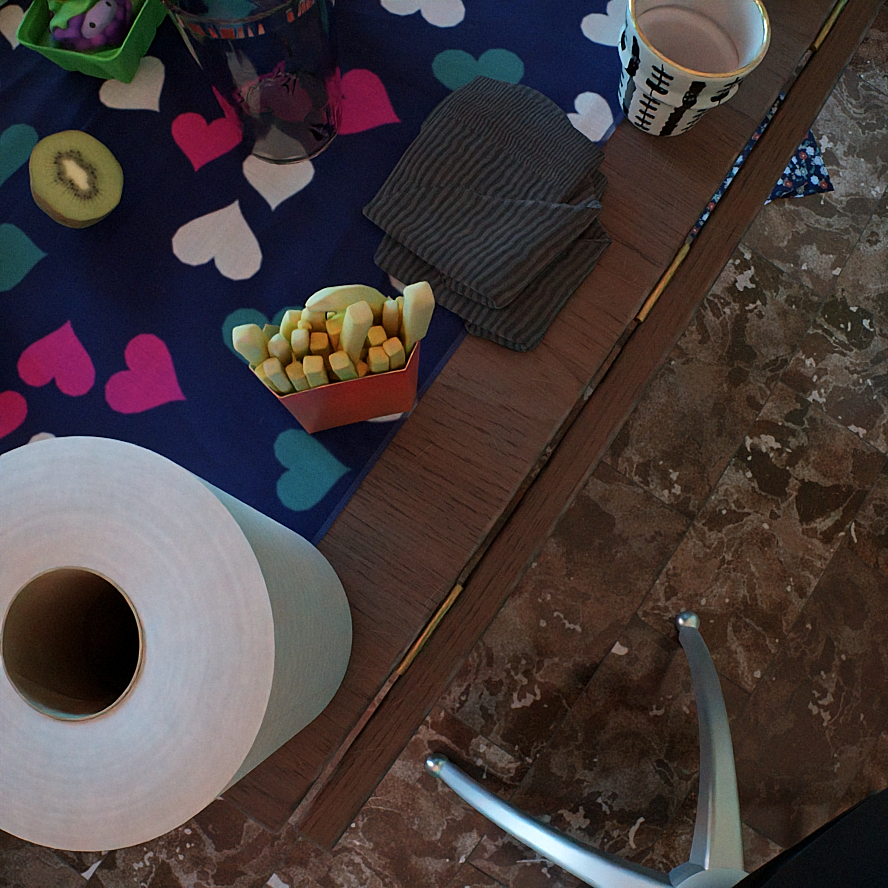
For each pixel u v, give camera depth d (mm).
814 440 1263
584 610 1220
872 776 1171
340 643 424
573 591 1225
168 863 1155
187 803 246
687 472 1255
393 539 492
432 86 543
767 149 568
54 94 545
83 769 248
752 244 1320
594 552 1235
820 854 374
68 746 249
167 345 512
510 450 500
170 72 547
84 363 510
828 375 1281
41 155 487
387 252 509
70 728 250
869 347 1289
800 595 1222
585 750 1185
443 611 509
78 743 249
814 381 1280
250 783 467
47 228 527
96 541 261
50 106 543
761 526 1240
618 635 1214
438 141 516
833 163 1347
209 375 508
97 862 1154
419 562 489
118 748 249
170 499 263
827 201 1334
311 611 337
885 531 1237
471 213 496
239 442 501
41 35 507
